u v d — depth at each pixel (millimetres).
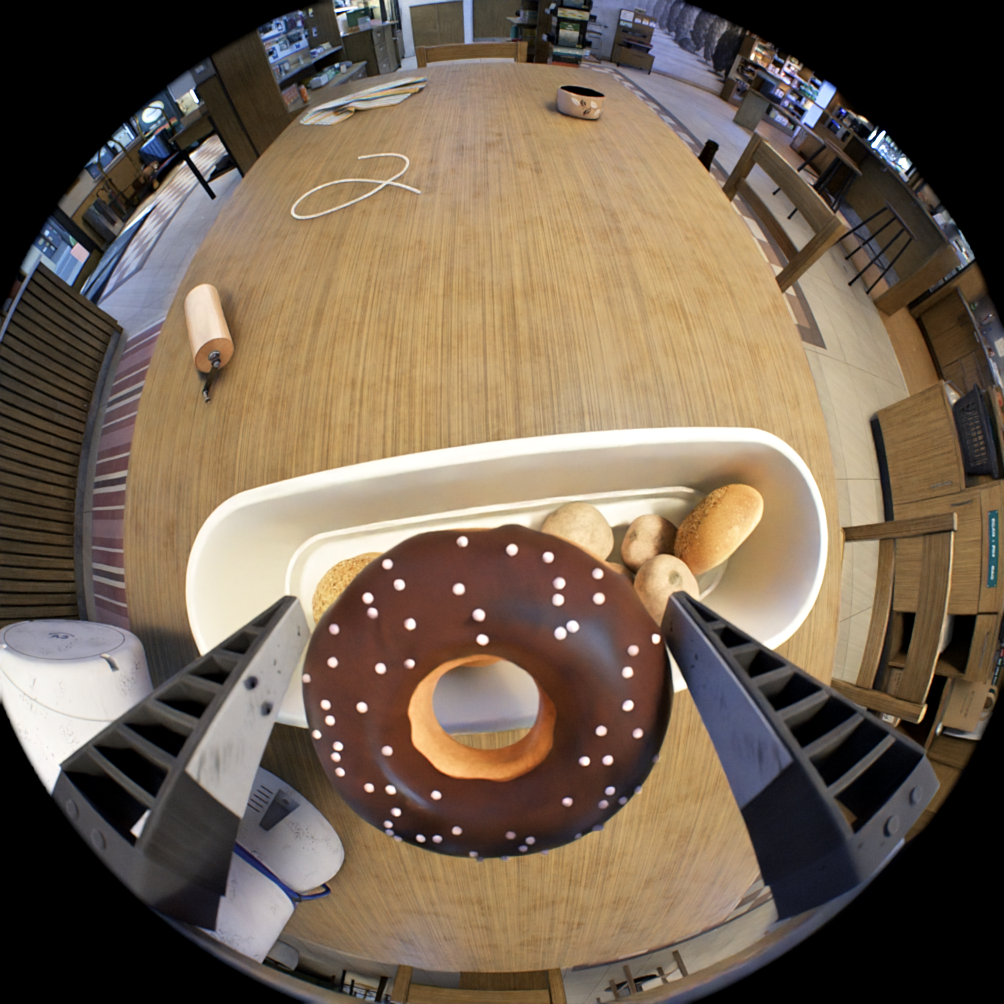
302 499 176
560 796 68
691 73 1553
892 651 886
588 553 90
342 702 73
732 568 256
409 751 77
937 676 637
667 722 77
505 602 76
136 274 1227
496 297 323
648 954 720
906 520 390
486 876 251
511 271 327
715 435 172
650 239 340
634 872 250
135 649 130
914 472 820
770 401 317
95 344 920
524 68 446
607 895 244
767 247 1251
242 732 51
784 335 329
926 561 317
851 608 1033
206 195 1313
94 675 79
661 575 203
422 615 78
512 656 81
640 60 1506
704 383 316
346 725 72
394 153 361
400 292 323
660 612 202
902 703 269
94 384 999
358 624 79
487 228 336
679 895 237
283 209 346
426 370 312
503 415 308
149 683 136
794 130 1615
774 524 211
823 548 166
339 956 677
